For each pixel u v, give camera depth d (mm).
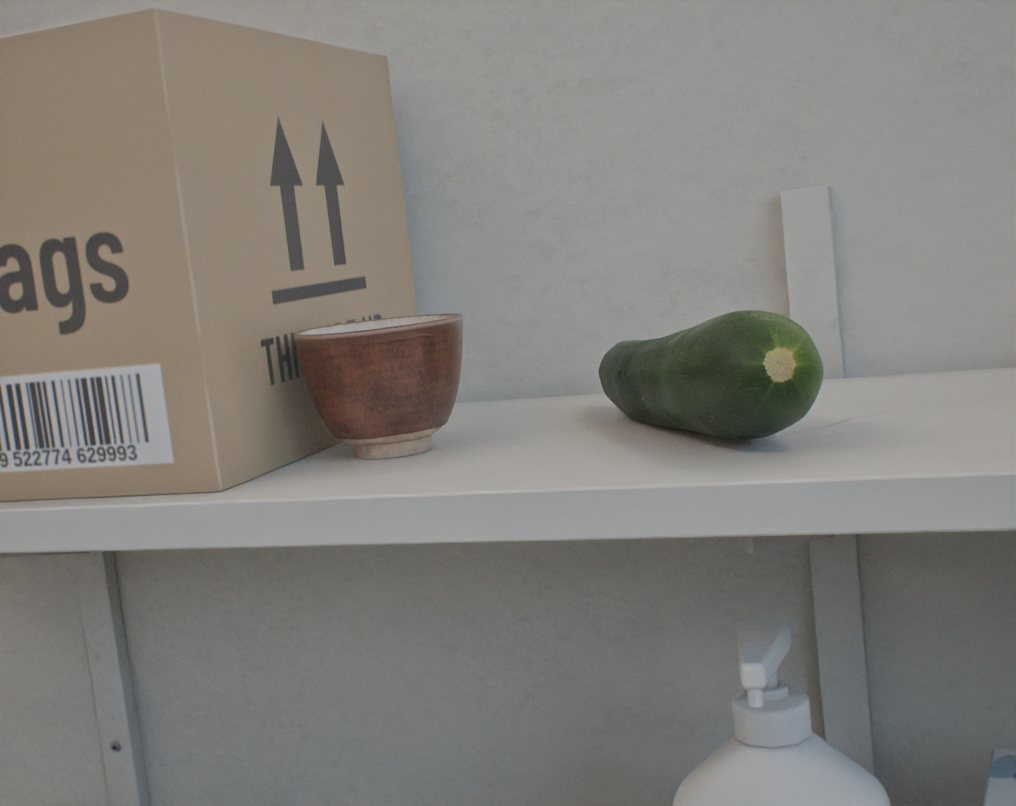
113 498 581
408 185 787
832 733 734
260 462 596
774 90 705
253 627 873
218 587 878
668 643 774
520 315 775
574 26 738
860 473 458
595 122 742
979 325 687
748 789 564
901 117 685
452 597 819
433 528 512
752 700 529
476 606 814
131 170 555
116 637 900
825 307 701
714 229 728
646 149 734
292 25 798
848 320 710
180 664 899
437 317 639
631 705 788
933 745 729
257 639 874
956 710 722
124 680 905
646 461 526
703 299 736
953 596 713
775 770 563
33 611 936
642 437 584
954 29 670
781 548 742
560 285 764
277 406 613
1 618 948
